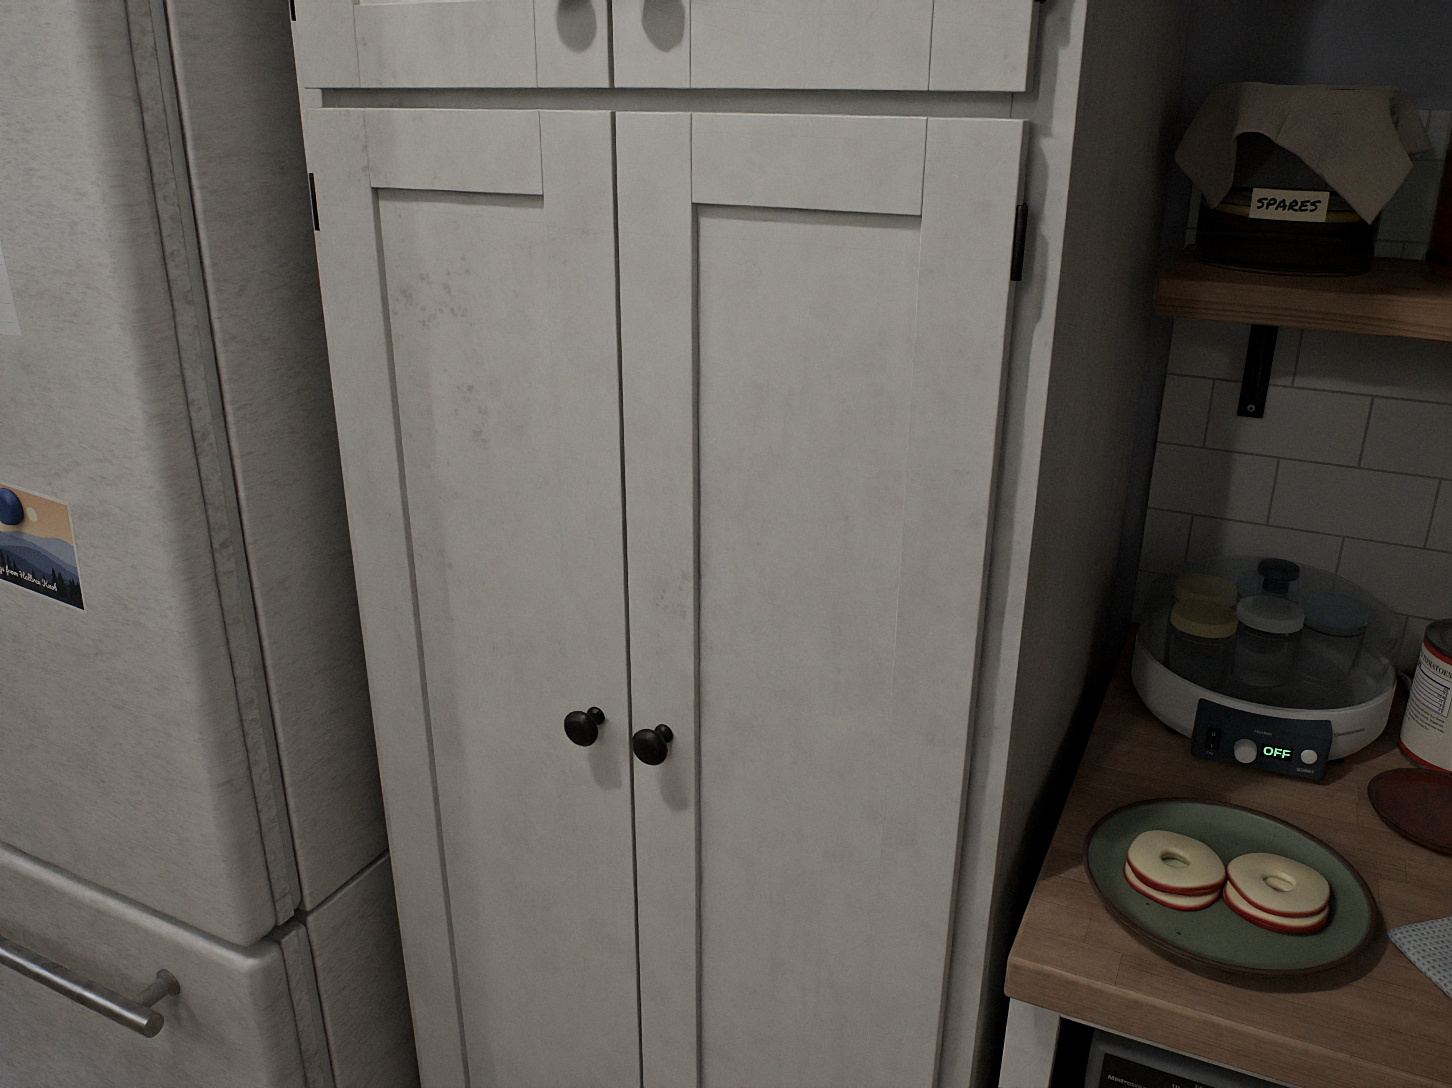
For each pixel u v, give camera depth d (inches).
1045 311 28.05
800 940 37.49
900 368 29.62
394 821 43.98
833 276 29.58
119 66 31.26
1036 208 27.34
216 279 35.40
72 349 34.47
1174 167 45.78
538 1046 45.26
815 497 31.91
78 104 31.00
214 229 35.02
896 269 28.80
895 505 30.94
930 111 27.65
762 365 31.28
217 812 39.30
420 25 32.02
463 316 35.07
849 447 30.97
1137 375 46.96
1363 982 31.29
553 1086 45.71
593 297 32.50
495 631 38.81
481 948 44.75
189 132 33.67
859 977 36.93
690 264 30.87
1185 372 47.81
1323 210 37.30
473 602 38.81
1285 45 42.73
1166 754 42.11
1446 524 45.36
